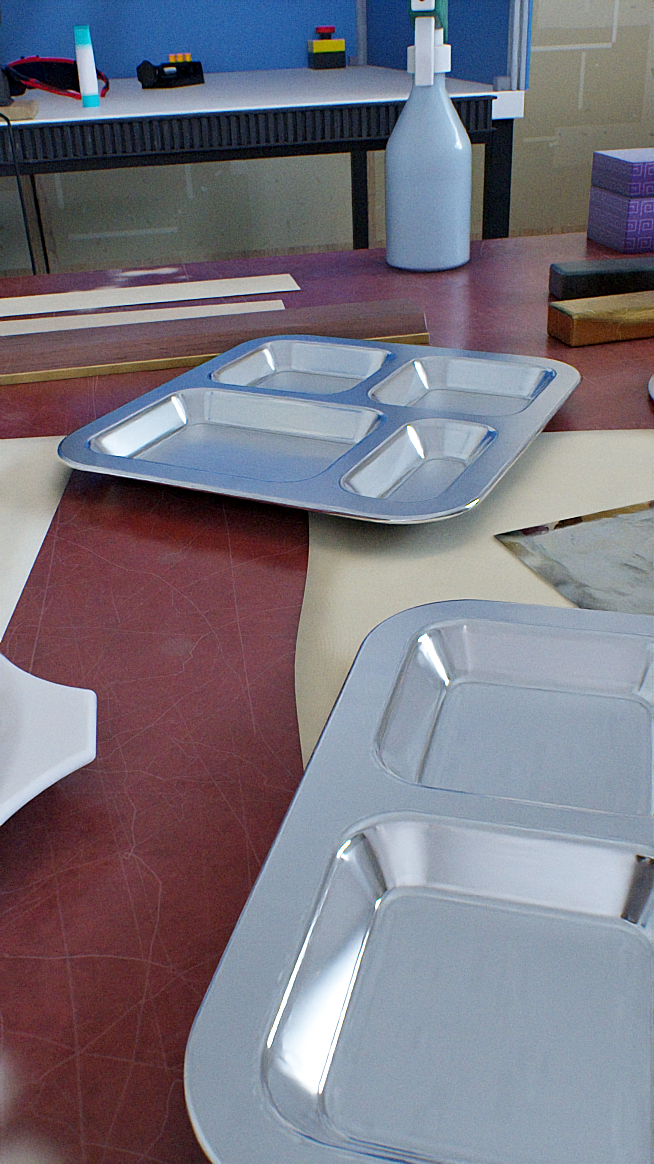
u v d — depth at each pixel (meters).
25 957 0.245
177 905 0.258
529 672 0.332
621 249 0.889
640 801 0.281
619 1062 0.213
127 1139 0.204
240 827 0.282
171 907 0.257
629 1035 0.218
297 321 0.674
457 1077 0.212
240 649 0.361
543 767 0.296
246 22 2.163
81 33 1.409
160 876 0.267
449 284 0.817
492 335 0.687
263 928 0.229
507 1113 0.204
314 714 0.324
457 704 0.325
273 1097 0.194
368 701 0.301
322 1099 0.209
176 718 0.327
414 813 0.259
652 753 0.298
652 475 0.475
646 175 0.856
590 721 0.313
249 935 0.227
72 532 0.449
